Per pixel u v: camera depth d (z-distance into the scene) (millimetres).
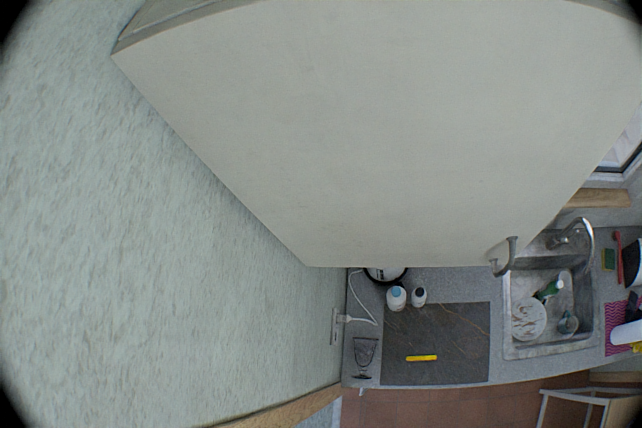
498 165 304
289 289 667
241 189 401
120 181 242
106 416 189
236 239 455
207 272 379
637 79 152
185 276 335
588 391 1492
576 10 127
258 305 518
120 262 240
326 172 350
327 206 429
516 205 381
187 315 332
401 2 159
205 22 177
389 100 241
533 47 167
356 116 263
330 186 379
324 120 271
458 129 263
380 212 434
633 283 943
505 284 1157
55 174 172
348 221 471
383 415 1815
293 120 273
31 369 130
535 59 176
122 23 215
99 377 194
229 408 394
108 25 199
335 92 238
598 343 943
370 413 1838
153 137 283
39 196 158
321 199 412
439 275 1237
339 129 281
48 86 153
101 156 218
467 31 170
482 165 308
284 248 645
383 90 232
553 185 323
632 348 870
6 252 127
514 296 1282
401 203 405
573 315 1092
